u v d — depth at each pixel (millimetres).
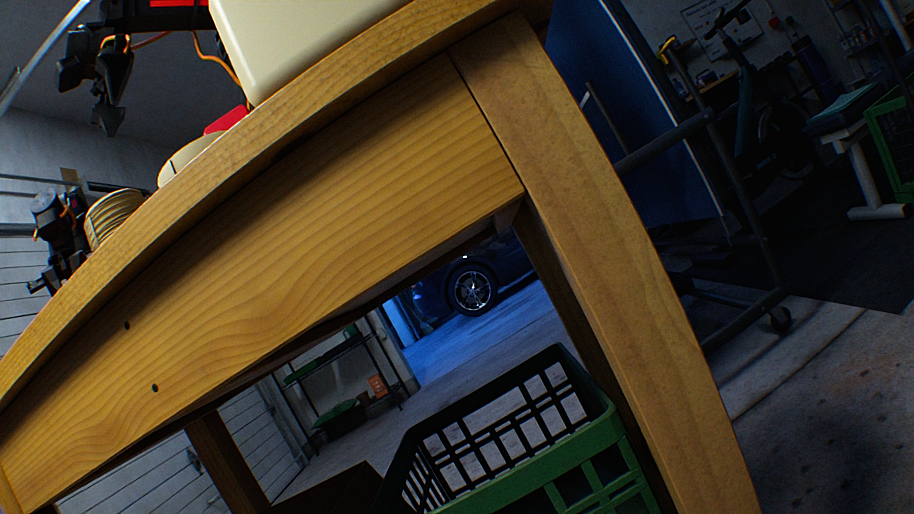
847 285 1326
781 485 834
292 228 423
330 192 419
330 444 4450
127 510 2074
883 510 559
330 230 420
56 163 2695
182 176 397
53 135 2737
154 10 723
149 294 440
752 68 2502
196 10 776
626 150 1371
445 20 372
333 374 4641
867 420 782
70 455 463
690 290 1943
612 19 1403
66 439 462
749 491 396
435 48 394
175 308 437
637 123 1703
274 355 620
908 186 821
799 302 1508
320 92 383
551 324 3958
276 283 426
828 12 4000
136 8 700
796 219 2319
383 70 380
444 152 409
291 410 4242
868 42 3256
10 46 1925
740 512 397
